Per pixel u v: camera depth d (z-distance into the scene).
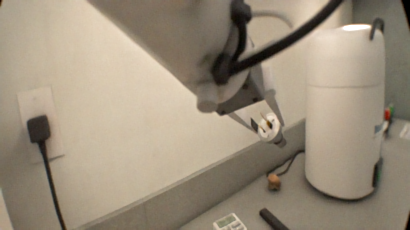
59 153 0.369
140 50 0.442
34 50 0.330
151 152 0.482
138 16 0.113
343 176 0.486
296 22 0.751
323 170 0.525
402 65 0.863
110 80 0.414
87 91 0.391
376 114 0.439
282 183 0.638
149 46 0.134
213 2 0.131
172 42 0.130
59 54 0.355
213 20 0.134
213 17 0.133
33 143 0.322
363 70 0.421
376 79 0.422
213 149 0.588
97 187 0.421
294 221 0.483
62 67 0.361
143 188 0.480
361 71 0.423
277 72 0.713
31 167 0.345
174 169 0.522
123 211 0.440
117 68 0.419
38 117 0.323
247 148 0.649
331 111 0.481
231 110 0.229
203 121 0.557
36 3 0.321
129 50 0.429
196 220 0.546
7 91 0.309
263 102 0.688
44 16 0.332
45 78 0.346
